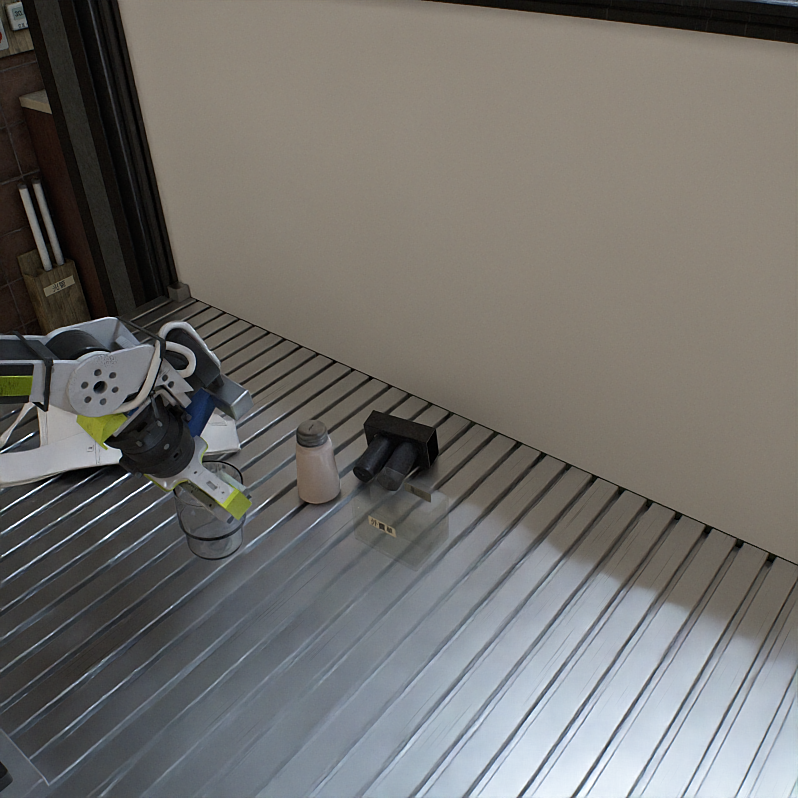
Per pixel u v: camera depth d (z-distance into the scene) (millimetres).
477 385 1128
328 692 819
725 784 720
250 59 1101
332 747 769
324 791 734
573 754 752
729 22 666
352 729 784
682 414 929
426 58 916
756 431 876
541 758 751
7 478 1094
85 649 873
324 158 1103
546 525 997
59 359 637
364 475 1062
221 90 1171
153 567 967
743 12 655
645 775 744
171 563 971
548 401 1055
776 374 828
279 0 1014
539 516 1009
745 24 659
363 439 1149
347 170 1086
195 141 1271
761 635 849
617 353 946
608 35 768
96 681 839
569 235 909
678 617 874
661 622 870
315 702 810
